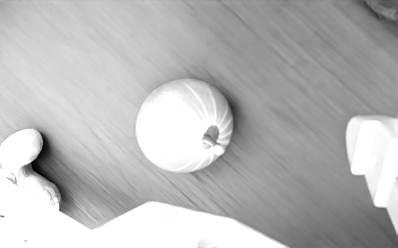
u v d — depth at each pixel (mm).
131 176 157
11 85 159
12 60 157
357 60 131
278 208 148
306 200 145
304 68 135
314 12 131
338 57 132
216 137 127
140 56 146
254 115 142
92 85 152
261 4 133
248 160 146
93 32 147
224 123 128
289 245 150
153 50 144
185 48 142
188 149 128
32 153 155
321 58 133
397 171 105
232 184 149
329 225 145
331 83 134
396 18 114
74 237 89
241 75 140
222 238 63
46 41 152
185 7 138
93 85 152
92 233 71
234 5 135
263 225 151
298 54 134
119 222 72
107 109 153
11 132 165
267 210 149
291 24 133
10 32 154
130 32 144
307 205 145
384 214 141
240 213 151
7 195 106
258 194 148
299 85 137
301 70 135
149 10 141
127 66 147
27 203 102
